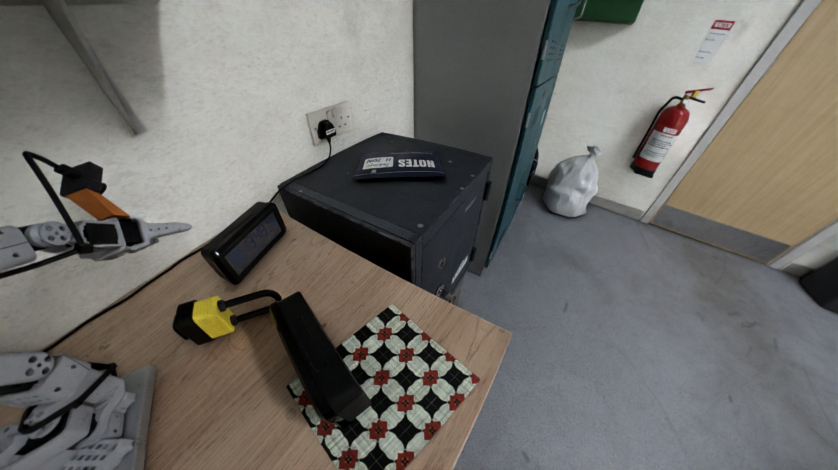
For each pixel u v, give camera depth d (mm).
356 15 520
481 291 1215
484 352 286
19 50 175
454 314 327
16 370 119
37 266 150
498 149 817
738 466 591
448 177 544
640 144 1297
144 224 253
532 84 634
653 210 1541
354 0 496
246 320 313
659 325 1011
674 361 878
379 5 559
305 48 459
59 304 267
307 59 475
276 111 471
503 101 705
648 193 1513
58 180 234
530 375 895
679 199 1410
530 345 991
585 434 721
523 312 1116
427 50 724
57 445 141
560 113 1564
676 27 969
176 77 303
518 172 924
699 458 623
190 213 399
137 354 264
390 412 236
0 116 179
